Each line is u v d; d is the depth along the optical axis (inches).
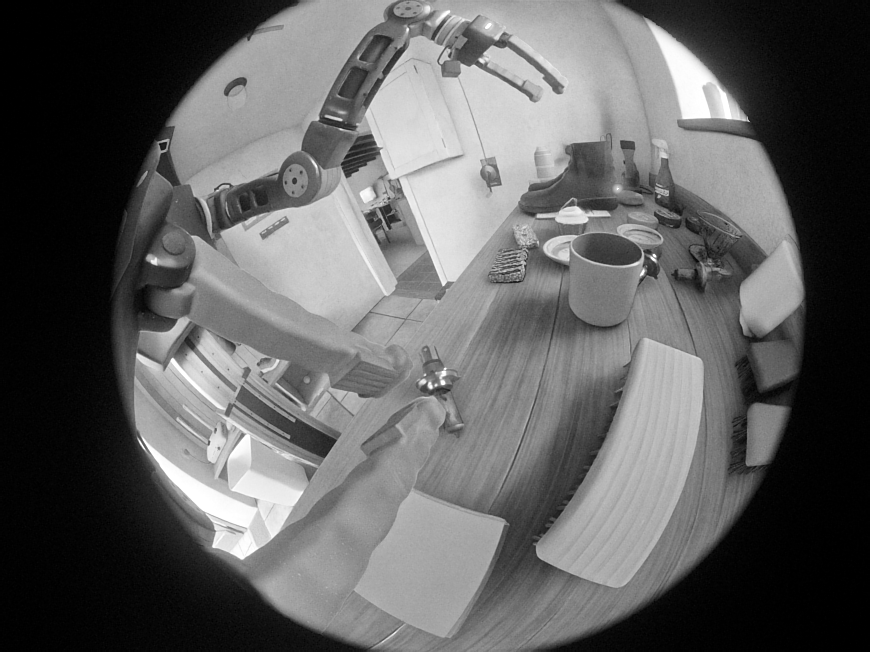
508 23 9.89
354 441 6.91
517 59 16.75
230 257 35.89
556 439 5.15
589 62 11.44
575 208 12.38
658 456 2.31
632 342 6.43
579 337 7.62
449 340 9.89
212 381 9.15
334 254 70.43
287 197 8.75
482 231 49.53
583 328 7.87
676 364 3.51
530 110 24.46
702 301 5.70
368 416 7.76
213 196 7.03
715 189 6.09
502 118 27.85
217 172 22.60
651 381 3.64
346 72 4.52
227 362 11.73
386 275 91.26
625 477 2.42
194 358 7.75
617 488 2.34
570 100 19.57
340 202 65.09
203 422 22.13
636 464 2.49
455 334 10.08
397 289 95.77
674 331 5.72
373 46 3.73
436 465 5.62
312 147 7.26
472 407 6.96
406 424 2.99
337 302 74.52
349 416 48.36
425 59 20.88
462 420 6.68
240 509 17.14
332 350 2.92
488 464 5.25
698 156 6.61
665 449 2.31
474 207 45.68
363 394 4.08
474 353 8.85
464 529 3.27
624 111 15.65
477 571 2.22
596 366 6.42
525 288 11.12
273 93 16.18
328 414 50.39
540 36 10.68
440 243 58.62
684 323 5.66
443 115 28.95
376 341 70.34
